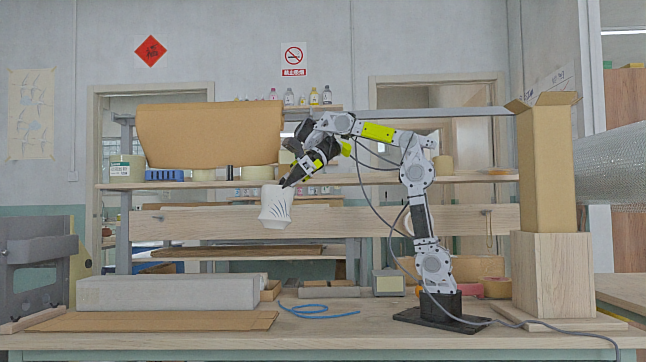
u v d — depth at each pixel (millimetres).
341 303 1240
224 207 1597
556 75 2695
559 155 1013
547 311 973
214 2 3585
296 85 3513
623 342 884
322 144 1137
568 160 1012
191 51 3573
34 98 3620
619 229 2382
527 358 921
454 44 3465
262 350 950
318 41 3523
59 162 3580
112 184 1350
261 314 1101
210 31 3574
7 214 3578
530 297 1008
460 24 3471
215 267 3463
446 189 5172
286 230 1478
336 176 1476
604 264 2355
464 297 1288
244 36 3557
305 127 1161
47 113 3607
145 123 1397
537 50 2947
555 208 1006
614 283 1312
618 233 2381
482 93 3656
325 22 3528
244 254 1560
